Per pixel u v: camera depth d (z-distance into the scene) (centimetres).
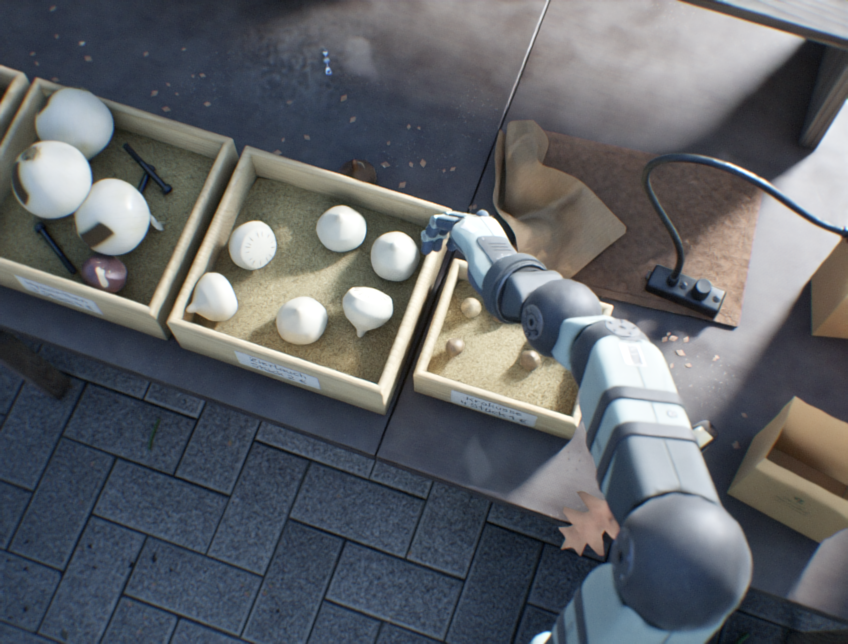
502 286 107.1
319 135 149.7
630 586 78.3
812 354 139.9
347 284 138.7
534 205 144.5
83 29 154.9
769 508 131.2
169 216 141.7
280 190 143.2
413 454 135.6
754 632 203.1
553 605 204.4
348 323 137.1
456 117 150.6
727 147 149.2
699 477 83.5
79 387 217.9
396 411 137.3
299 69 152.9
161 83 152.2
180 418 215.8
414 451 135.7
